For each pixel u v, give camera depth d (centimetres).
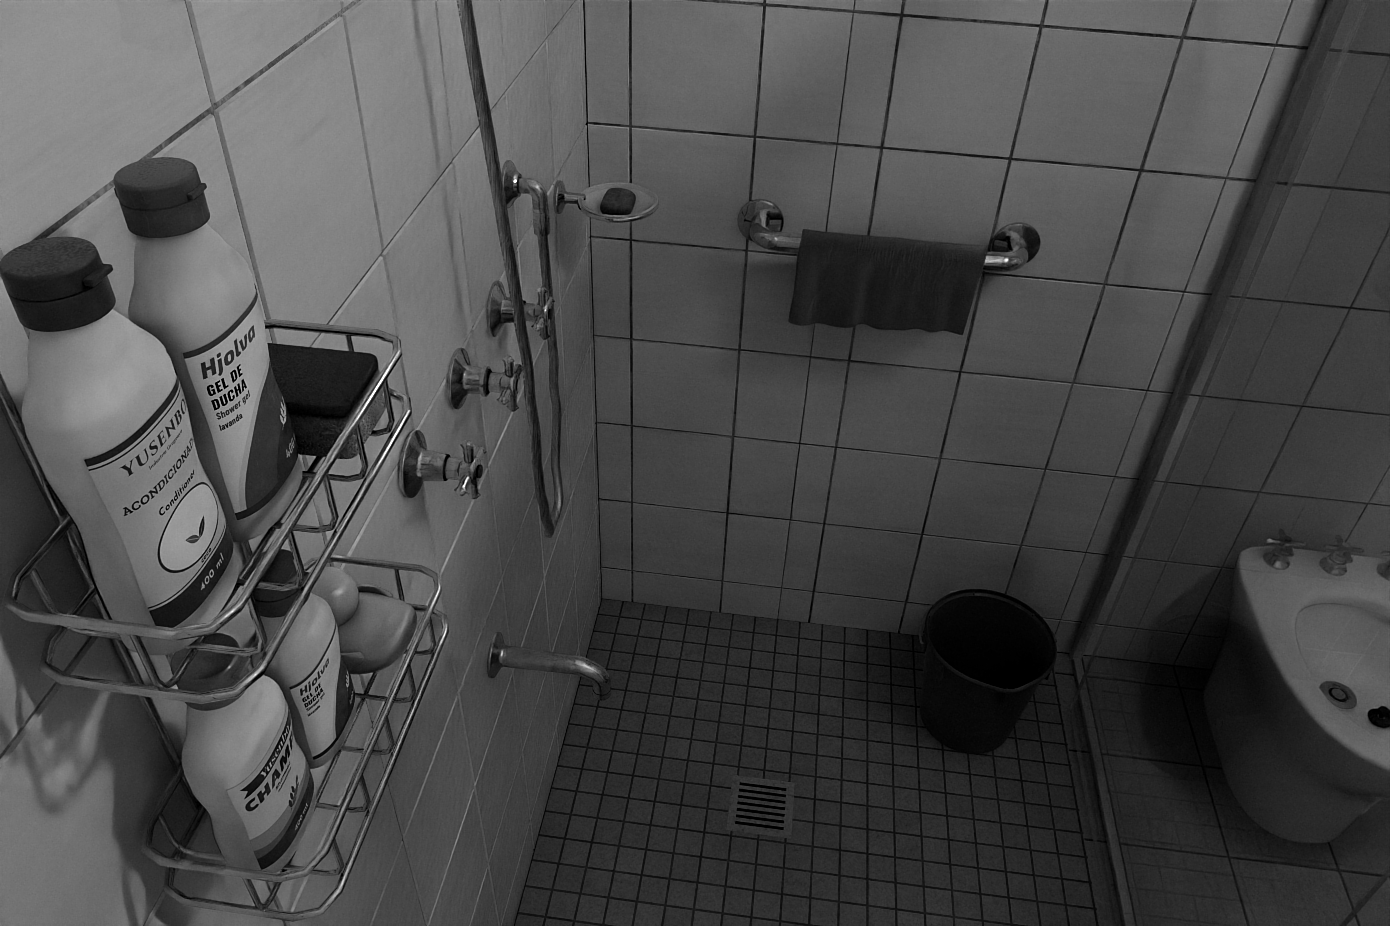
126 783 60.7
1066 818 196.9
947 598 207.4
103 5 51.6
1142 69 151.4
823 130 163.0
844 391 193.5
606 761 203.1
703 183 171.0
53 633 51.6
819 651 226.7
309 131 74.6
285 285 73.5
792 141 165.0
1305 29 145.3
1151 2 145.7
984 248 164.2
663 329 189.7
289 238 73.4
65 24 49.1
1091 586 216.0
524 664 141.9
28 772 52.1
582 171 167.6
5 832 50.9
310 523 81.7
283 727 61.5
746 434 202.3
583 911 179.4
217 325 49.9
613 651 224.6
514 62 123.3
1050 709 216.7
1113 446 193.5
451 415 114.1
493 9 113.2
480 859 148.7
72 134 50.4
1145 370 182.6
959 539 212.6
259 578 49.2
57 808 54.7
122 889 61.3
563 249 160.0
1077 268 172.2
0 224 46.4
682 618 232.6
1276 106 152.3
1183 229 165.7
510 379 112.6
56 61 48.8
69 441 42.2
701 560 225.2
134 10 54.0
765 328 186.9
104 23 51.8
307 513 81.0
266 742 59.5
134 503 45.4
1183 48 148.9
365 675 96.8
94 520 45.1
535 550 163.1
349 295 85.0
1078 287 174.3
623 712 212.2
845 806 197.3
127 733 60.3
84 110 51.1
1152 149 158.5
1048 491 201.9
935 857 189.7
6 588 49.3
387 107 87.8
